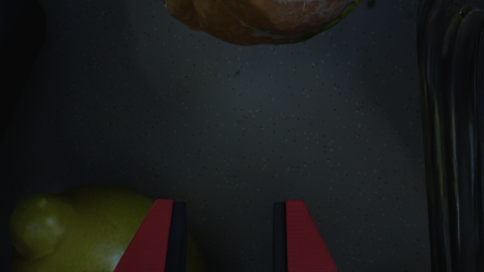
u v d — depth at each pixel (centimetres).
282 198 42.6
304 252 18.3
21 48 39.7
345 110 39.2
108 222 41.6
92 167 46.5
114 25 42.1
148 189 45.7
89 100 44.7
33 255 41.4
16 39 39.4
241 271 45.6
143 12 41.1
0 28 39.1
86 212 41.7
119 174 46.0
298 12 31.4
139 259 18.1
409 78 37.3
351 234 41.9
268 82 40.1
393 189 40.0
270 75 39.9
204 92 41.7
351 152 40.0
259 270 45.1
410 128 38.3
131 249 18.4
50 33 43.8
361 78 38.2
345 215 41.6
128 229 41.6
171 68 41.9
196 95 42.0
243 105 41.2
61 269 40.9
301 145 40.9
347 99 38.9
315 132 40.3
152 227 19.0
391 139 38.9
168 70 42.0
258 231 44.0
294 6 31.2
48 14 43.3
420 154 38.7
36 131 47.0
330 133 40.0
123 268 17.9
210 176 43.7
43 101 45.9
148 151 44.6
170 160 44.3
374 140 39.3
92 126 45.3
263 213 43.4
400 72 37.4
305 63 39.0
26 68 40.8
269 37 32.6
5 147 48.5
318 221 42.4
